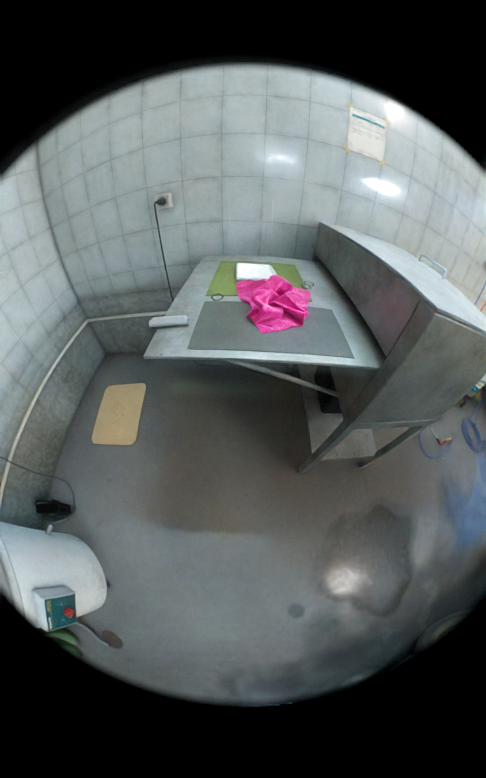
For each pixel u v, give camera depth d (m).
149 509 0.892
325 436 0.985
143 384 1.402
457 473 0.919
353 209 0.687
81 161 0.357
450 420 1.224
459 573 0.397
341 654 0.293
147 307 1.253
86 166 0.399
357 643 0.327
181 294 0.597
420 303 0.261
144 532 0.807
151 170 0.544
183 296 0.588
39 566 0.246
